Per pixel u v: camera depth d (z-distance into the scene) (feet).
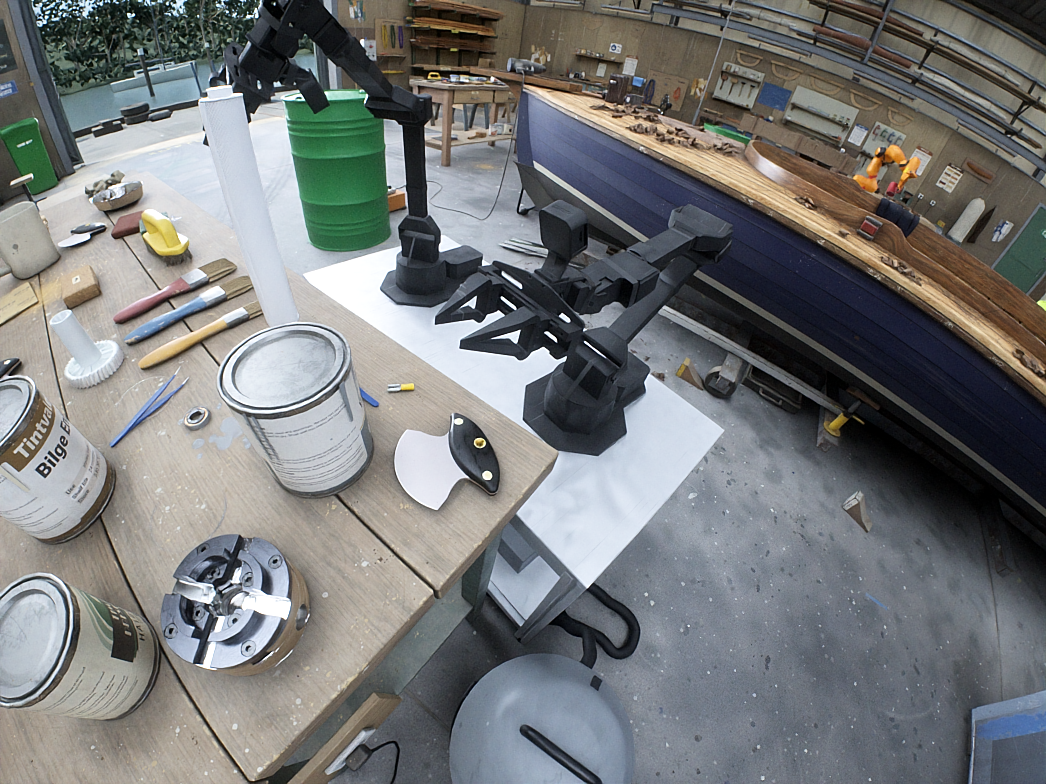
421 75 22.595
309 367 0.925
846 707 2.943
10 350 1.294
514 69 6.635
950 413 3.132
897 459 5.549
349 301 2.878
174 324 1.560
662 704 2.969
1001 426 2.691
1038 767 1.561
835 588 3.854
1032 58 9.318
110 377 1.295
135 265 1.874
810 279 3.542
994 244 15.649
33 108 8.393
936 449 5.086
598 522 1.899
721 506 4.485
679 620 3.504
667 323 7.159
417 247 2.830
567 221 1.100
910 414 3.738
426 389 1.487
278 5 1.009
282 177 10.467
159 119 18.619
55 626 0.500
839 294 3.386
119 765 0.556
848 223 3.338
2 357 1.256
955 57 11.489
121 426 1.157
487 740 1.672
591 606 3.523
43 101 8.567
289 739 0.703
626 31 22.378
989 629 3.482
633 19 21.585
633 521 1.927
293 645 0.812
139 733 0.618
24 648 0.449
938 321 2.715
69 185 10.062
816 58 17.292
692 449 2.315
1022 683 2.911
